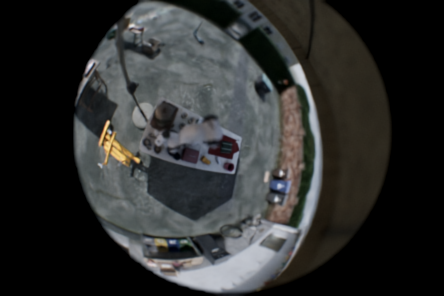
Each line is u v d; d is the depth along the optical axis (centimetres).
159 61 127.6
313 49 30.5
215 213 192.2
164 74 141.7
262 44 353.7
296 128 473.7
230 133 160.9
